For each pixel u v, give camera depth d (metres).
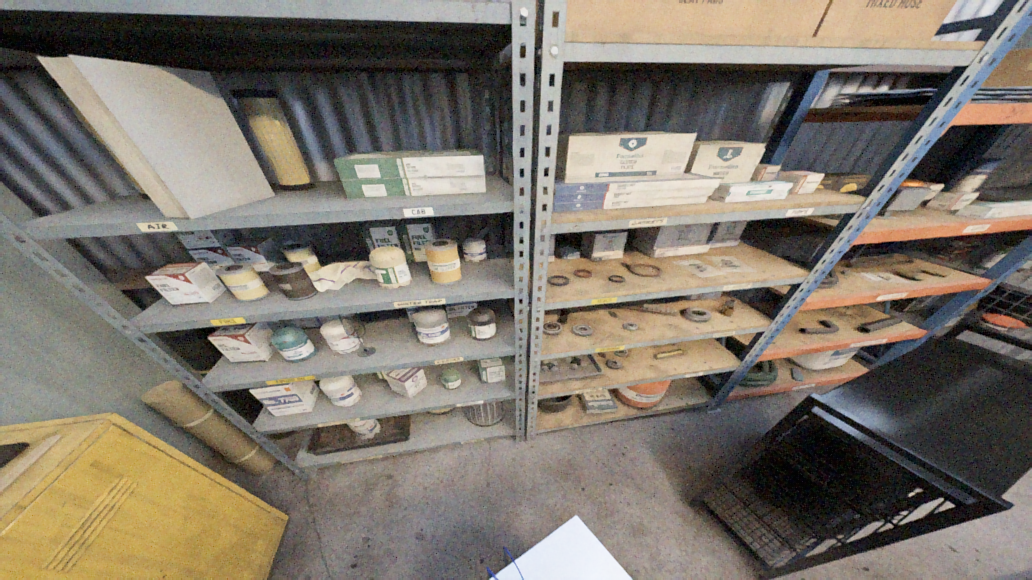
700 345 1.613
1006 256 1.343
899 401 0.835
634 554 1.203
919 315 1.793
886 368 0.943
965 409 0.810
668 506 1.348
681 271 1.153
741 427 1.682
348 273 1.003
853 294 1.295
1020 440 0.733
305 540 1.256
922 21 0.727
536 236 0.827
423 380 1.340
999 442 0.729
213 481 0.968
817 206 0.933
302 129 1.024
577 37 0.571
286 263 0.886
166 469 0.832
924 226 1.081
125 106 0.539
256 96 0.748
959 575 1.136
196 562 0.871
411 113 1.059
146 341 0.831
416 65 0.894
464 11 0.522
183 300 0.875
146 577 0.743
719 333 1.282
